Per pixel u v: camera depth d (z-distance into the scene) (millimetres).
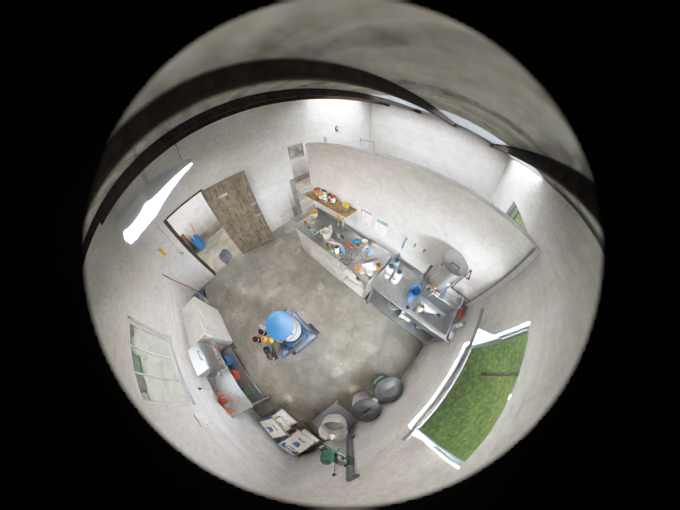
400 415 870
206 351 1201
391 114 3283
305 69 254
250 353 2020
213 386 1012
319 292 2854
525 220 876
